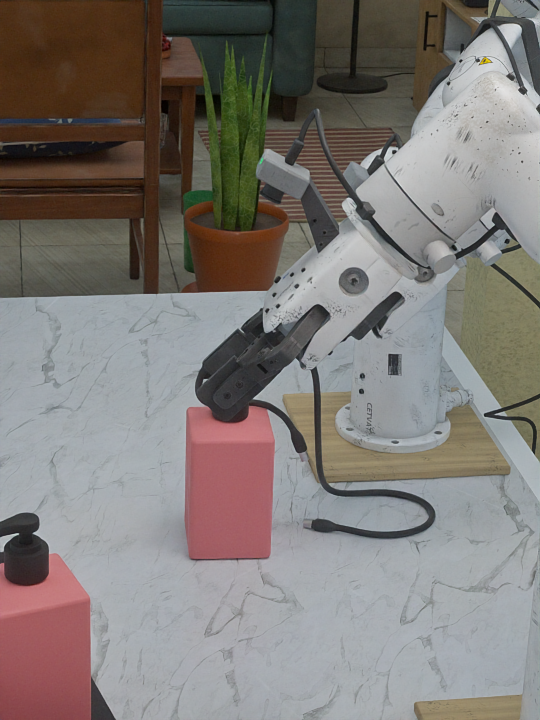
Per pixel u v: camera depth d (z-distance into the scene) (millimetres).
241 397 1243
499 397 2761
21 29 3714
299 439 1676
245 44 5895
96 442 1869
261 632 1529
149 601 1571
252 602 1575
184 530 1696
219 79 5930
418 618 1560
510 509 1760
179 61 5027
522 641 1531
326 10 6728
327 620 1551
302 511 1740
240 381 1240
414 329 1809
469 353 2791
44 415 1928
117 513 1723
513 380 2753
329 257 1216
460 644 1523
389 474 1807
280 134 5870
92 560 1635
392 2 6753
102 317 2203
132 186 3972
